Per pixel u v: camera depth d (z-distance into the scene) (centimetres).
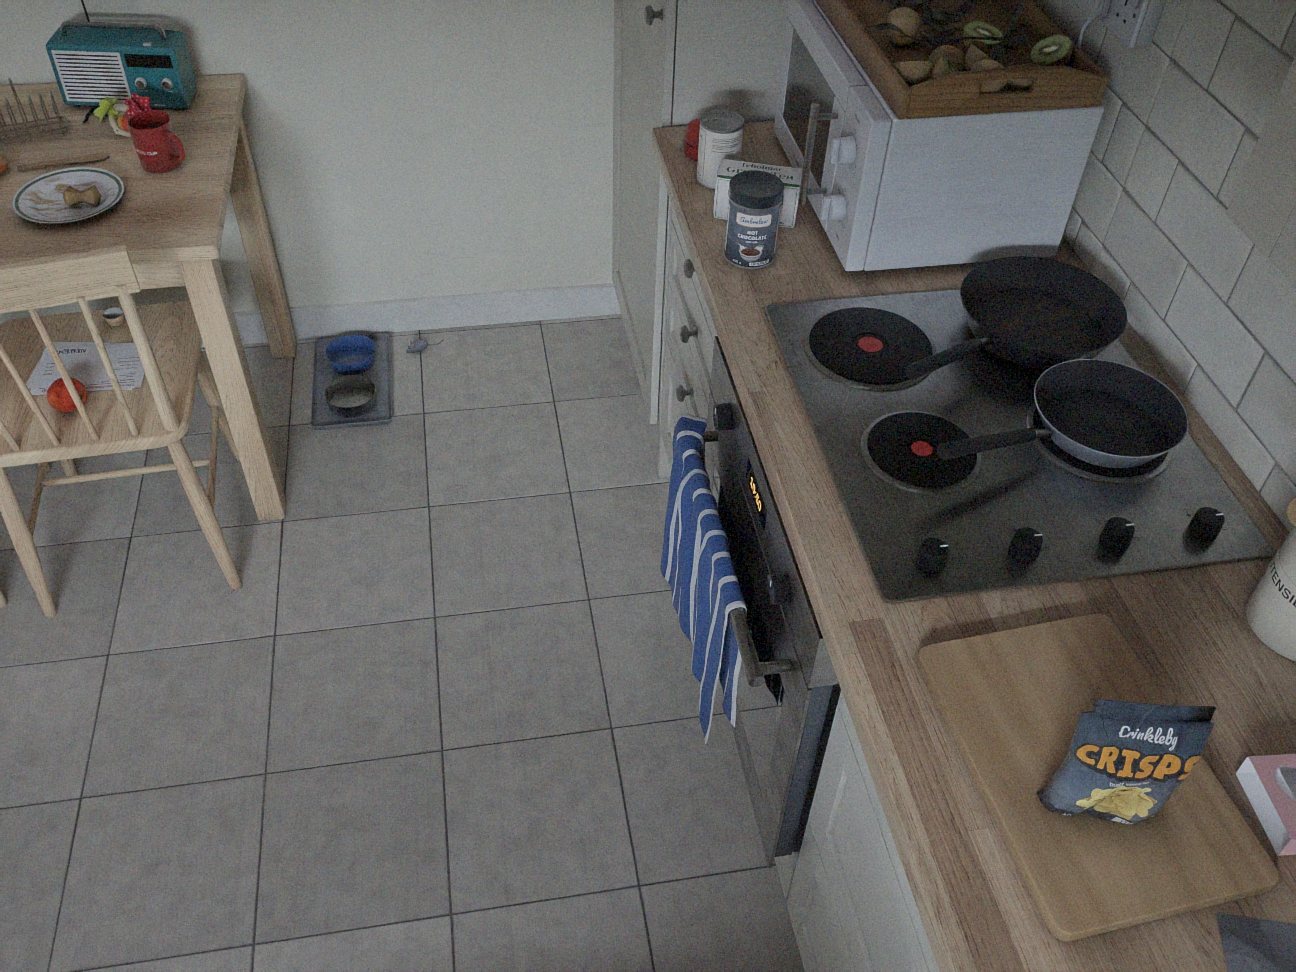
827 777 155.0
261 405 292.4
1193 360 161.1
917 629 132.1
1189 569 139.9
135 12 246.7
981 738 119.9
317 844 208.7
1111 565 139.2
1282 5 136.9
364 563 256.2
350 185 283.8
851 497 146.1
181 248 209.8
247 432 245.1
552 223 301.3
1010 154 169.6
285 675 234.5
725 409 170.9
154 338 237.8
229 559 243.7
